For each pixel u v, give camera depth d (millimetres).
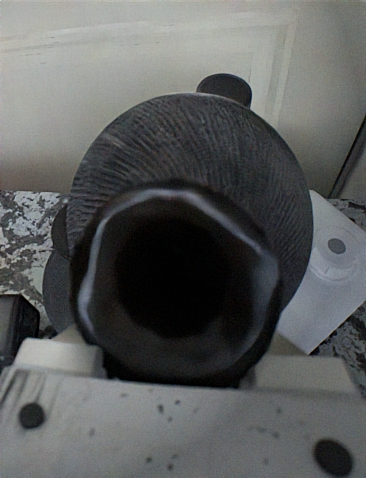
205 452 61
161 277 230
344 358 303
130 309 107
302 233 133
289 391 74
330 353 310
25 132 708
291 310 236
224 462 59
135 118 172
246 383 82
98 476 62
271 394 68
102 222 103
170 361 95
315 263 232
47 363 100
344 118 491
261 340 82
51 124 674
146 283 116
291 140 551
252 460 57
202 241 98
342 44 419
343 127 502
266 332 81
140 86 563
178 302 112
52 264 363
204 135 141
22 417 76
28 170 788
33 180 808
